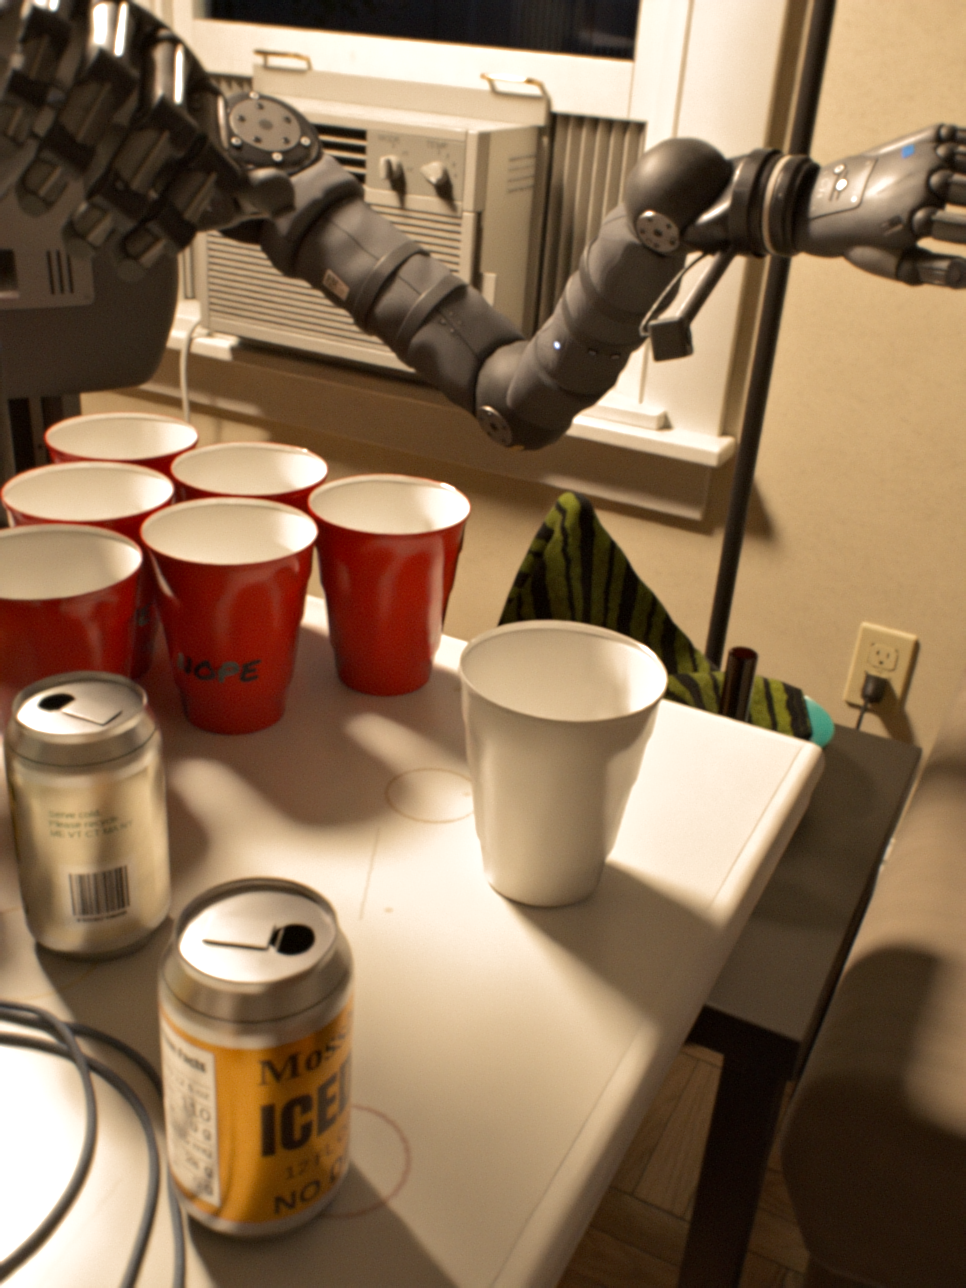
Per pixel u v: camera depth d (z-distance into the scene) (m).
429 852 0.674
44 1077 0.524
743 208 0.792
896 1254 0.734
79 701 0.555
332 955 0.426
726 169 0.824
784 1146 0.752
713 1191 1.094
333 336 1.679
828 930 1.094
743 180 0.790
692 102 1.458
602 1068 0.547
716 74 1.435
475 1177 0.494
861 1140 0.714
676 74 1.455
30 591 0.731
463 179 1.511
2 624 0.648
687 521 1.683
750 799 0.738
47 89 0.413
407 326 1.116
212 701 0.746
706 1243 1.122
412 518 0.836
